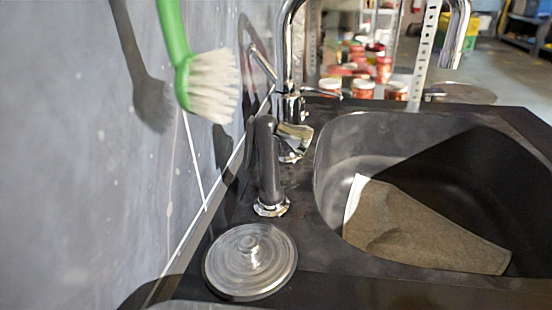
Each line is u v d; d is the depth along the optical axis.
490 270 0.557
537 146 0.561
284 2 0.394
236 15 0.464
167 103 0.288
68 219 0.186
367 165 0.764
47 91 0.168
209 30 0.371
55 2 0.171
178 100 0.194
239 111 0.510
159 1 0.174
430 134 0.708
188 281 0.313
